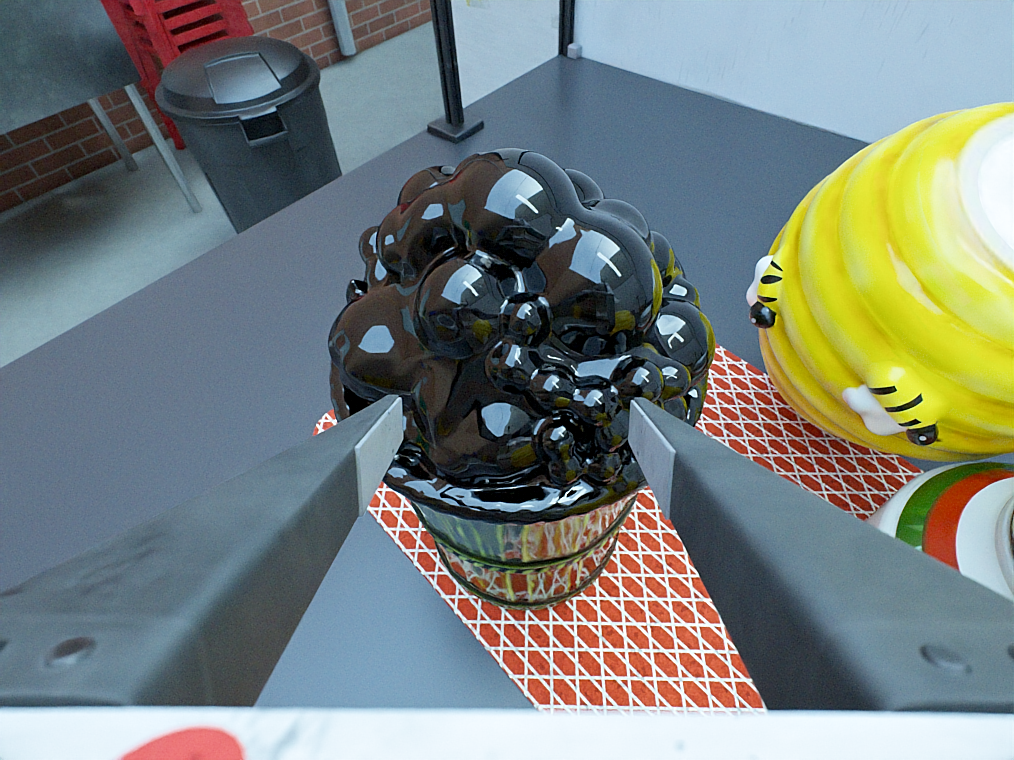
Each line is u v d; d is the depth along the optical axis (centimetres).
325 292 61.0
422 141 80.5
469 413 21.1
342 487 12.7
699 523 11.8
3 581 41.9
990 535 27.3
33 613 7.0
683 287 24.0
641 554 41.7
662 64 89.2
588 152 77.6
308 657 38.1
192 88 154.4
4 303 191.5
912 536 29.8
